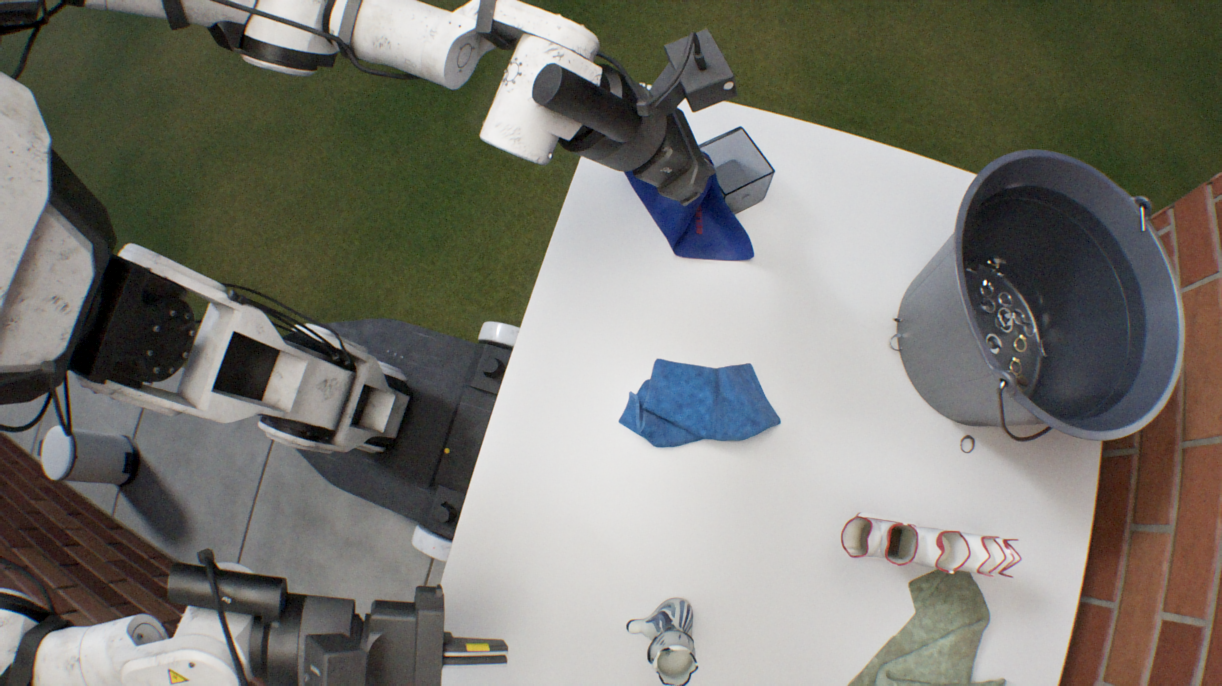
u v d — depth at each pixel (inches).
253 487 56.93
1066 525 23.45
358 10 16.30
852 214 28.52
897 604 23.29
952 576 23.04
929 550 18.43
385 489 49.62
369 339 53.58
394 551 54.48
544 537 25.18
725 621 23.70
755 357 26.83
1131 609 21.28
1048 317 25.14
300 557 54.60
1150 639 19.23
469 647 17.36
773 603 23.78
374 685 15.50
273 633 14.28
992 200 21.27
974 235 24.72
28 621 12.98
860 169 29.22
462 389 51.22
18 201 10.39
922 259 27.66
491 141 17.24
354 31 16.65
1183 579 18.52
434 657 16.40
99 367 16.81
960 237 18.44
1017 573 23.10
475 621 24.26
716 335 27.22
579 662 23.56
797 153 29.65
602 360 27.22
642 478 25.66
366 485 49.80
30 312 12.08
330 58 18.62
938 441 25.17
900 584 23.54
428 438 50.69
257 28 15.70
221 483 57.21
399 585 53.52
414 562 54.11
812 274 27.76
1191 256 22.70
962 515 24.13
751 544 24.57
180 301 21.28
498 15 16.03
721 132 30.22
